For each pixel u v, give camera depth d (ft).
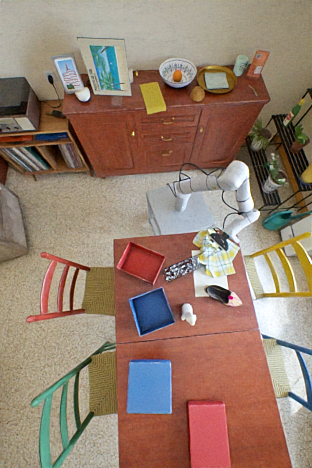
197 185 3.023
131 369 2.678
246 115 4.930
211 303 3.341
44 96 5.225
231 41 4.452
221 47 4.544
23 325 5.517
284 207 6.717
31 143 5.318
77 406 3.321
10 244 5.137
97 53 3.747
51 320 5.561
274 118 5.933
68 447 2.828
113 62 3.879
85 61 3.887
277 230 6.450
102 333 5.461
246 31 4.304
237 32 4.306
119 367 3.038
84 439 4.729
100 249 6.223
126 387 2.957
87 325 5.524
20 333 5.453
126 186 6.954
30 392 5.023
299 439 4.745
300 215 5.977
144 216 6.590
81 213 6.616
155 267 3.517
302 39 4.543
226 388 2.958
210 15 3.999
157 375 2.657
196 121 4.940
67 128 4.968
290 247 5.787
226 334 3.191
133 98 4.489
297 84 5.564
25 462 4.591
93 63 3.914
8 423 4.820
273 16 4.106
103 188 6.925
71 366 5.208
